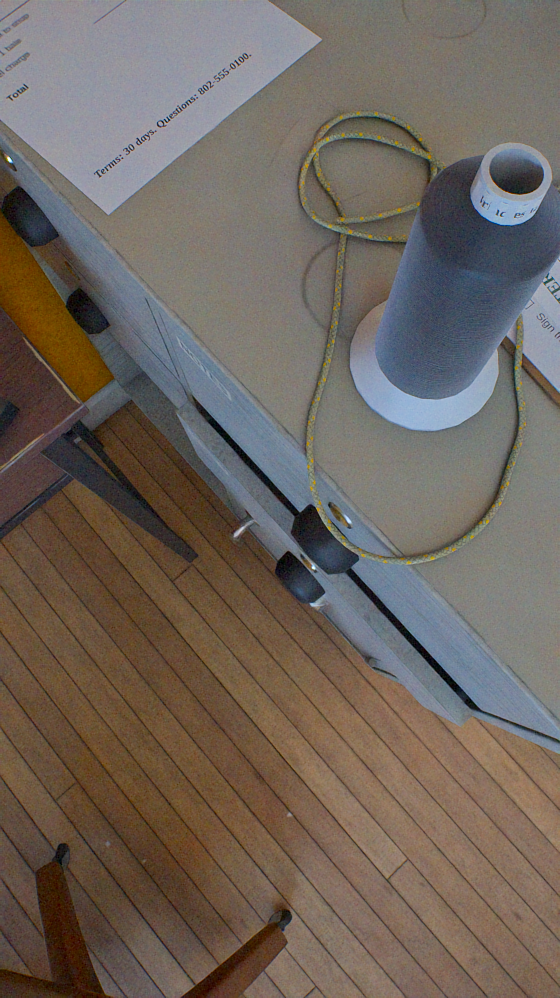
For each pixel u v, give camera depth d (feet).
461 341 0.950
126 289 1.523
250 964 3.374
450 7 1.482
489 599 1.147
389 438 1.223
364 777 4.044
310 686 4.185
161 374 2.124
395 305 1.002
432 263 0.824
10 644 4.273
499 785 4.020
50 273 2.922
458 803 3.998
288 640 4.258
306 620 4.288
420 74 1.433
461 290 0.827
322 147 1.387
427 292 0.877
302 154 1.383
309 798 4.018
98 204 1.356
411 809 3.994
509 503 1.189
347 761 4.069
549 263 0.794
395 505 1.191
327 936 3.825
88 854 3.953
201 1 1.493
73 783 4.056
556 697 1.104
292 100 1.419
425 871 3.906
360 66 1.441
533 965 3.766
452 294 0.843
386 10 1.482
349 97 1.419
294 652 4.239
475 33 1.462
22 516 1.962
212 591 4.343
